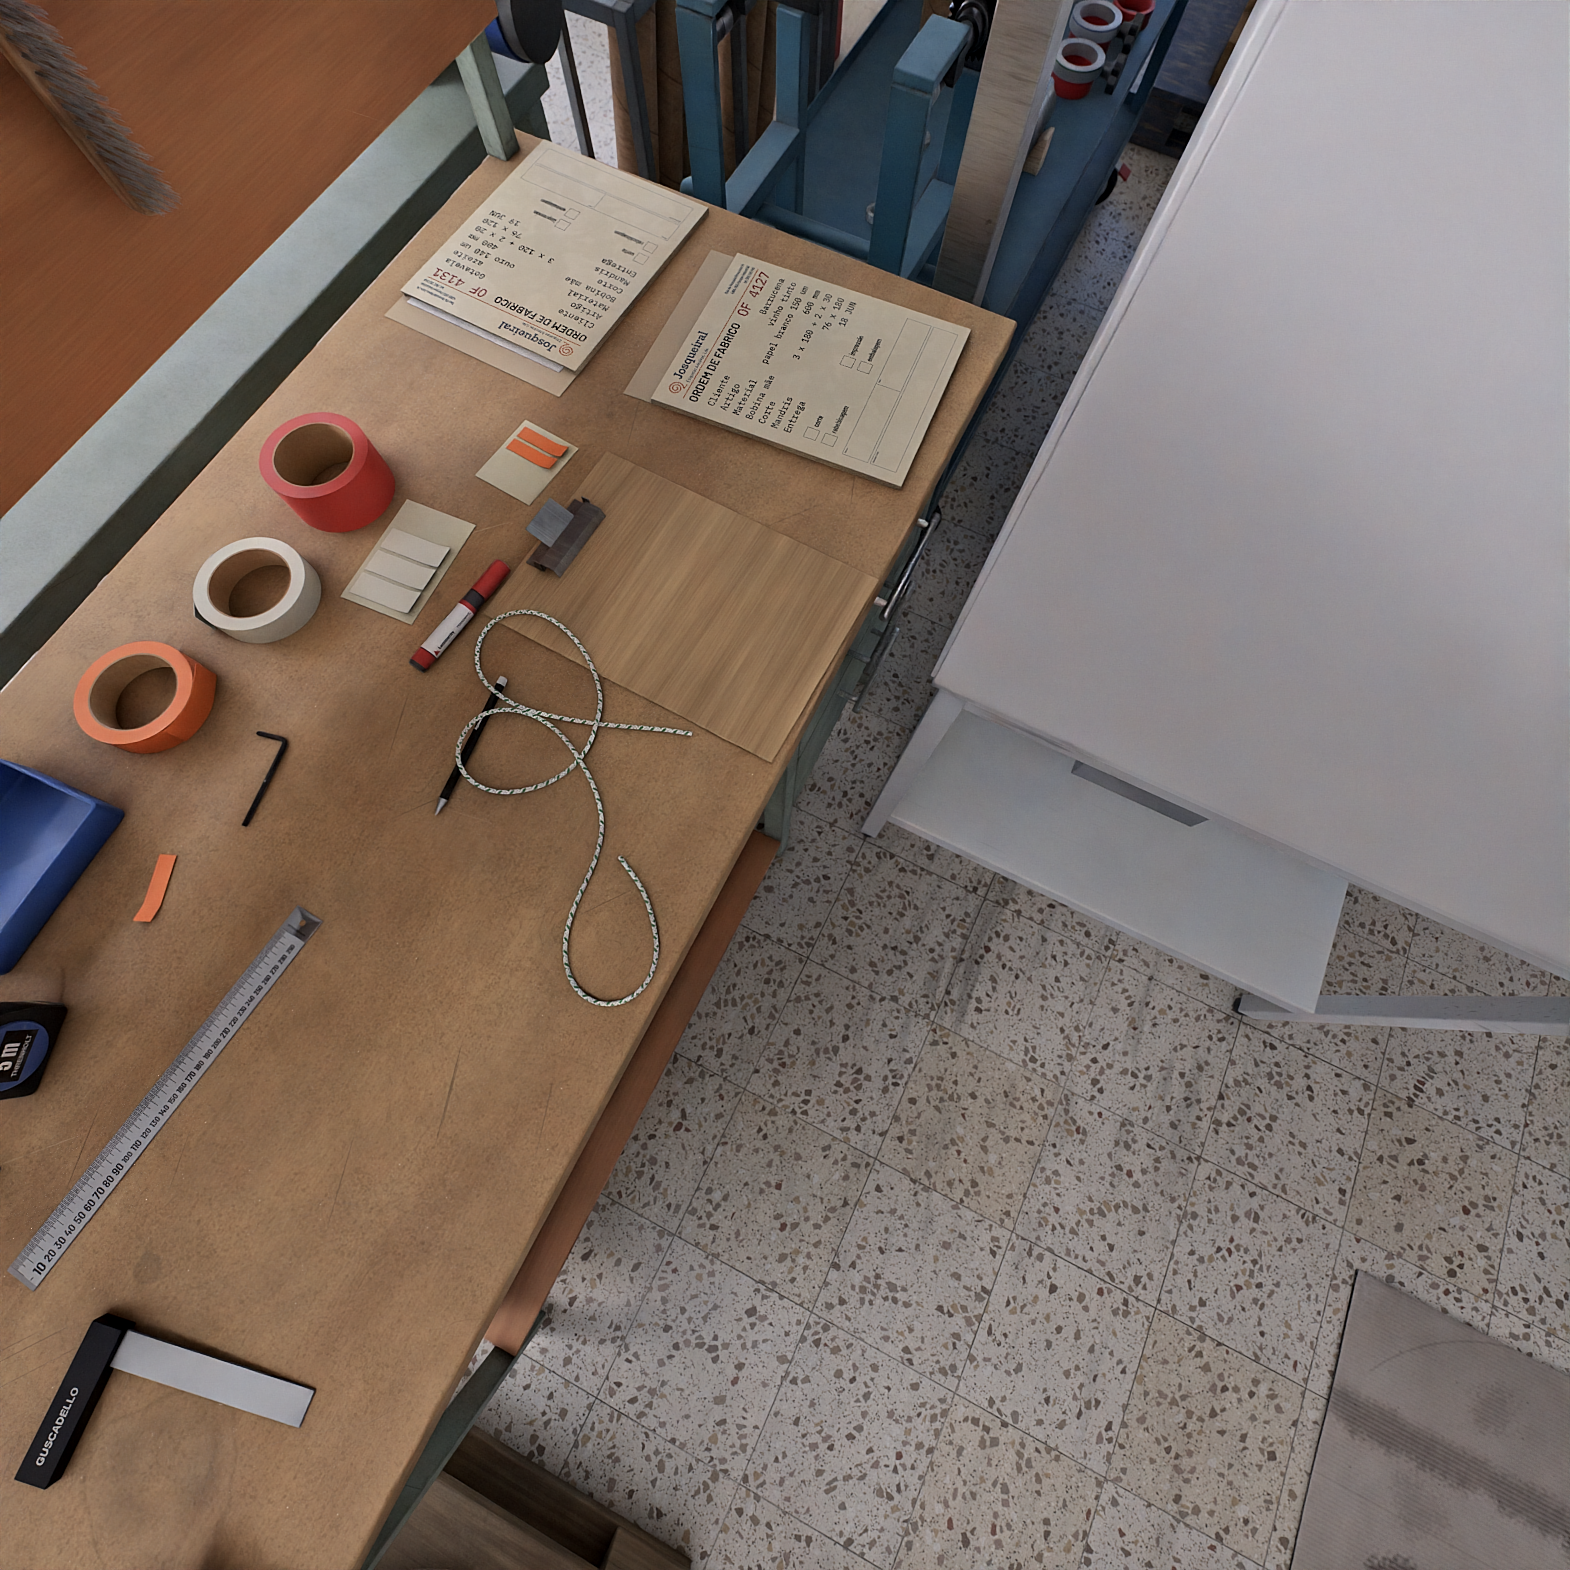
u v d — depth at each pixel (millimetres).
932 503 1519
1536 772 495
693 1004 1271
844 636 668
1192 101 2042
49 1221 519
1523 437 322
